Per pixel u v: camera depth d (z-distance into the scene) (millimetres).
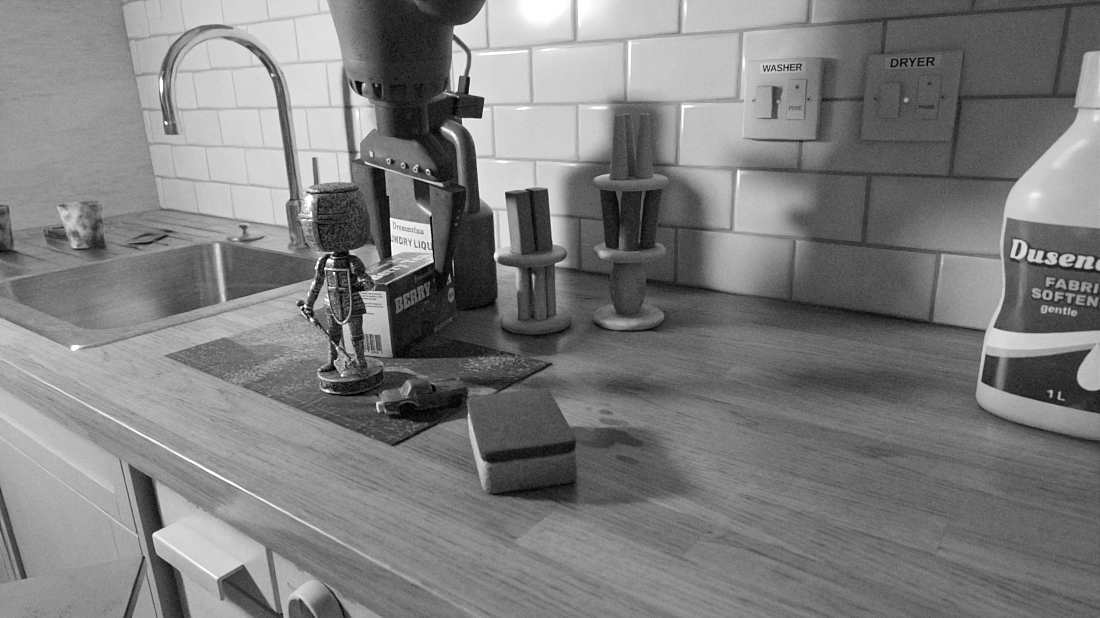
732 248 897
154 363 745
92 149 1644
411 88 669
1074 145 494
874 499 463
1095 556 402
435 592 392
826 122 792
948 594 377
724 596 381
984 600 372
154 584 784
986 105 700
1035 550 409
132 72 1685
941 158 734
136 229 1522
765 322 804
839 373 660
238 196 1551
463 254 858
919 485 477
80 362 755
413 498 482
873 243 796
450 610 386
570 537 435
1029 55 670
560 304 895
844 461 510
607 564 410
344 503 479
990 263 732
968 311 755
